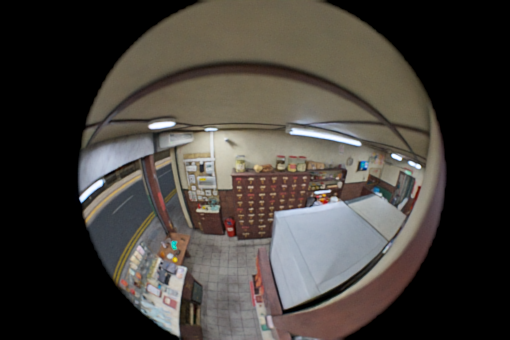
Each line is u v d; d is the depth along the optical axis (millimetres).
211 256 1990
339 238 467
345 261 322
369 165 3051
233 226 2581
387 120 228
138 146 737
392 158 2723
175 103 309
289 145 2396
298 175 2210
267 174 2081
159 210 1323
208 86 240
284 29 55
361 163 2774
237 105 488
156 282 483
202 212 2327
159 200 1274
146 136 855
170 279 671
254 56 128
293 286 343
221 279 1488
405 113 98
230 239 2580
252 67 155
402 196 3099
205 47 81
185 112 488
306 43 77
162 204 1332
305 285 263
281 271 527
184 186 2319
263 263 765
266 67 155
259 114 731
